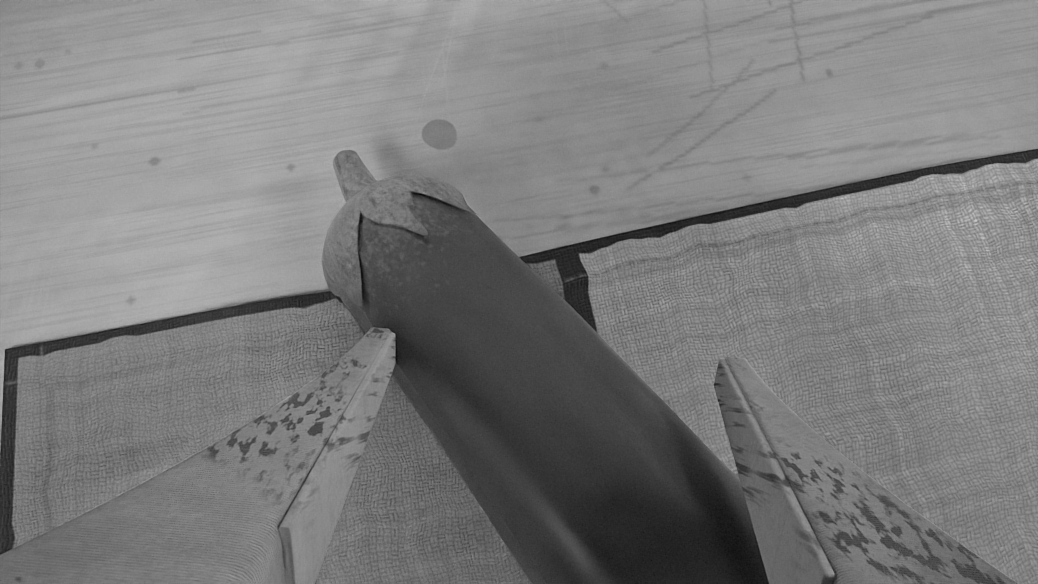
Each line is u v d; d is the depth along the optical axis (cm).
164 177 17.4
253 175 17.5
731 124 18.0
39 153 17.6
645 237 16.8
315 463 9.1
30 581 6.8
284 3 18.9
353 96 18.1
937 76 18.4
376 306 13.3
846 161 17.7
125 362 15.9
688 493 11.2
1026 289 16.6
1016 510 15.1
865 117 18.1
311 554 8.8
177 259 16.8
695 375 15.9
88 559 7.1
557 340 12.4
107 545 7.3
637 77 18.4
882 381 15.9
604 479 11.2
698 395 15.7
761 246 16.8
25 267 16.7
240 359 15.9
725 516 11.1
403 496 15.1
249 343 16.0
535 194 17.4
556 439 11.5
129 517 7.8
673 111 18.1
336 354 15.9
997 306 16.4
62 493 15.1
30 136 17.7
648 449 11.5
